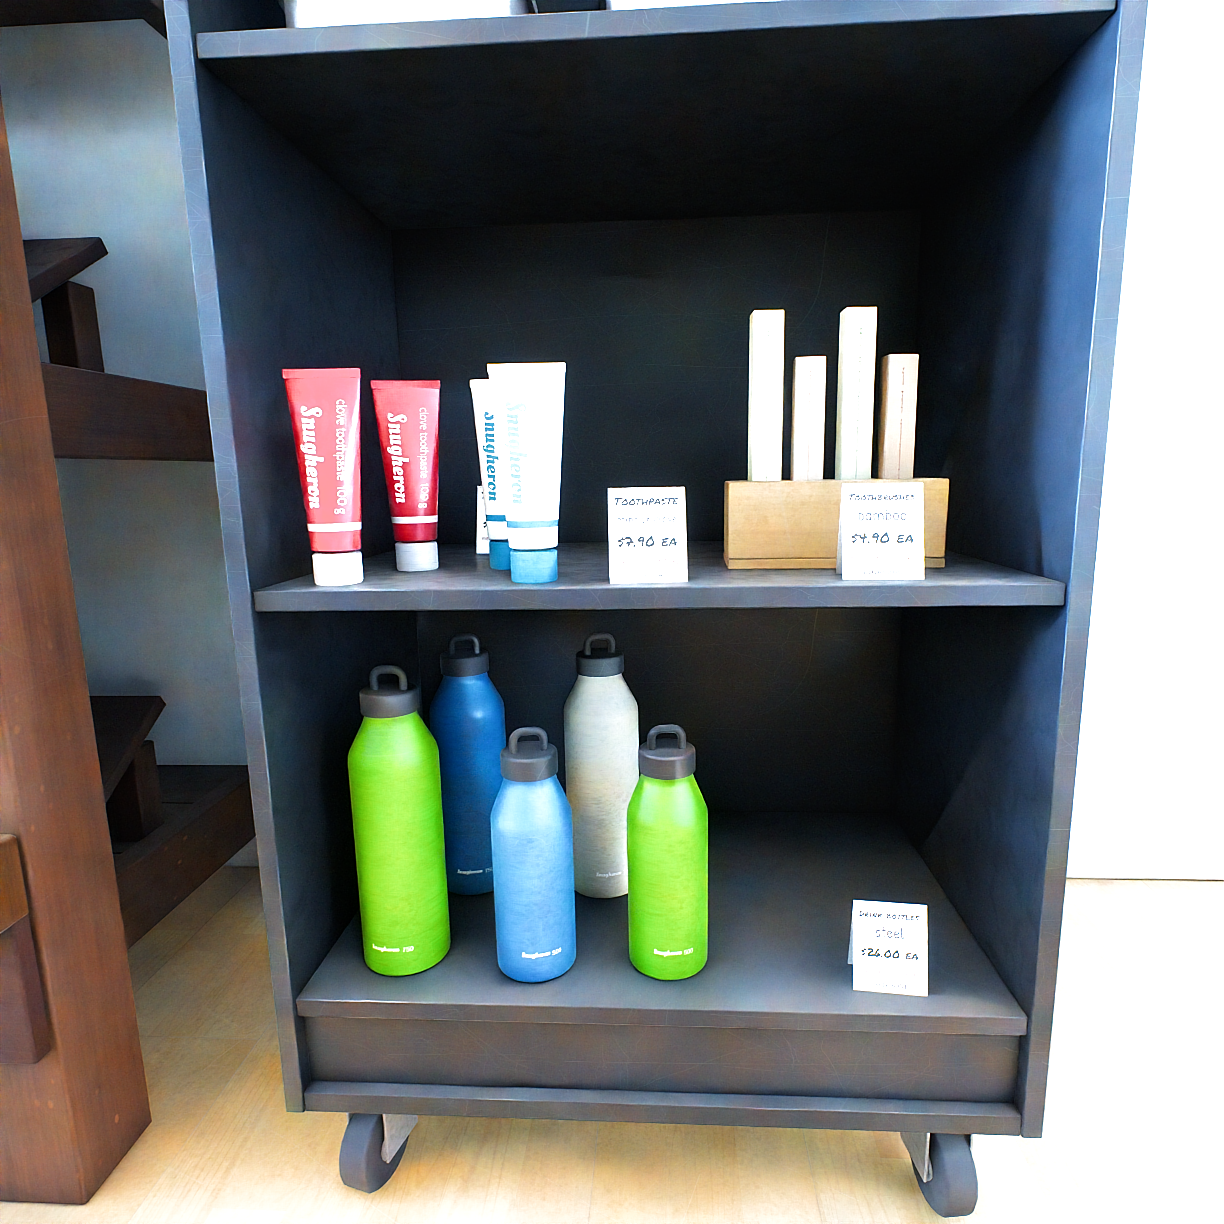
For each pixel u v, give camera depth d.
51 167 1.067
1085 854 1.141
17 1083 0.638
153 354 1.105
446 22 0.474
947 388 0.727
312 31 0.480
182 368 1.106
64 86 1.047
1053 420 0.529
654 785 0.604
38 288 0.768
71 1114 0.643
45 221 1.080
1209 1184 0.661
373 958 0.633
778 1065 0.602
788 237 0.808
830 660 0.886
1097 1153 0.692
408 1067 0.623
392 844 0.609
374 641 0.777
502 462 0.551
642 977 0.625
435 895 0.637
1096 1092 0.759
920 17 0.458
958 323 0.699
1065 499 0.514
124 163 1.060
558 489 0.558
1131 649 1.096
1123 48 0.452
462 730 0.719
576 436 0.858
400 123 0.580
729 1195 0.659
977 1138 0.710
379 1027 0.618
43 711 0.615
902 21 0.460
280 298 0.592
